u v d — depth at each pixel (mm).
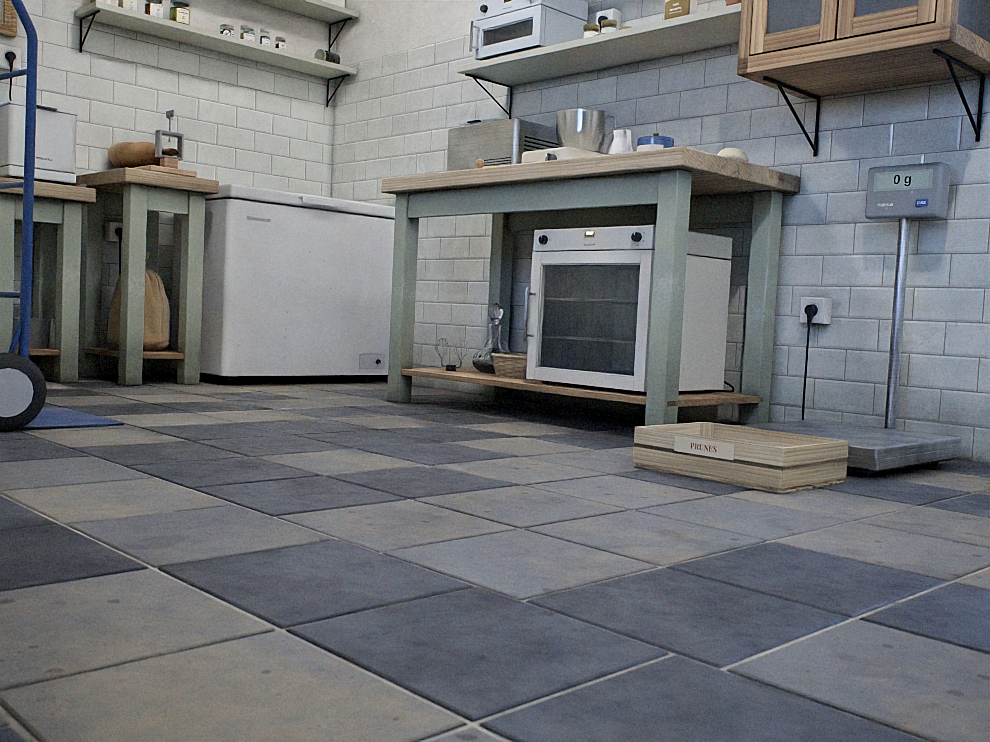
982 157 2843
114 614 1110
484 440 2783
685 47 3494
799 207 3250
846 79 2959
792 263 3269
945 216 2838
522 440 2825
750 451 2172
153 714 848
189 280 4107
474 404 3874
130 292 3937
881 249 3053
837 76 2929
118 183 3939
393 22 4790
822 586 1380
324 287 4464
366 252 4612
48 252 4114
